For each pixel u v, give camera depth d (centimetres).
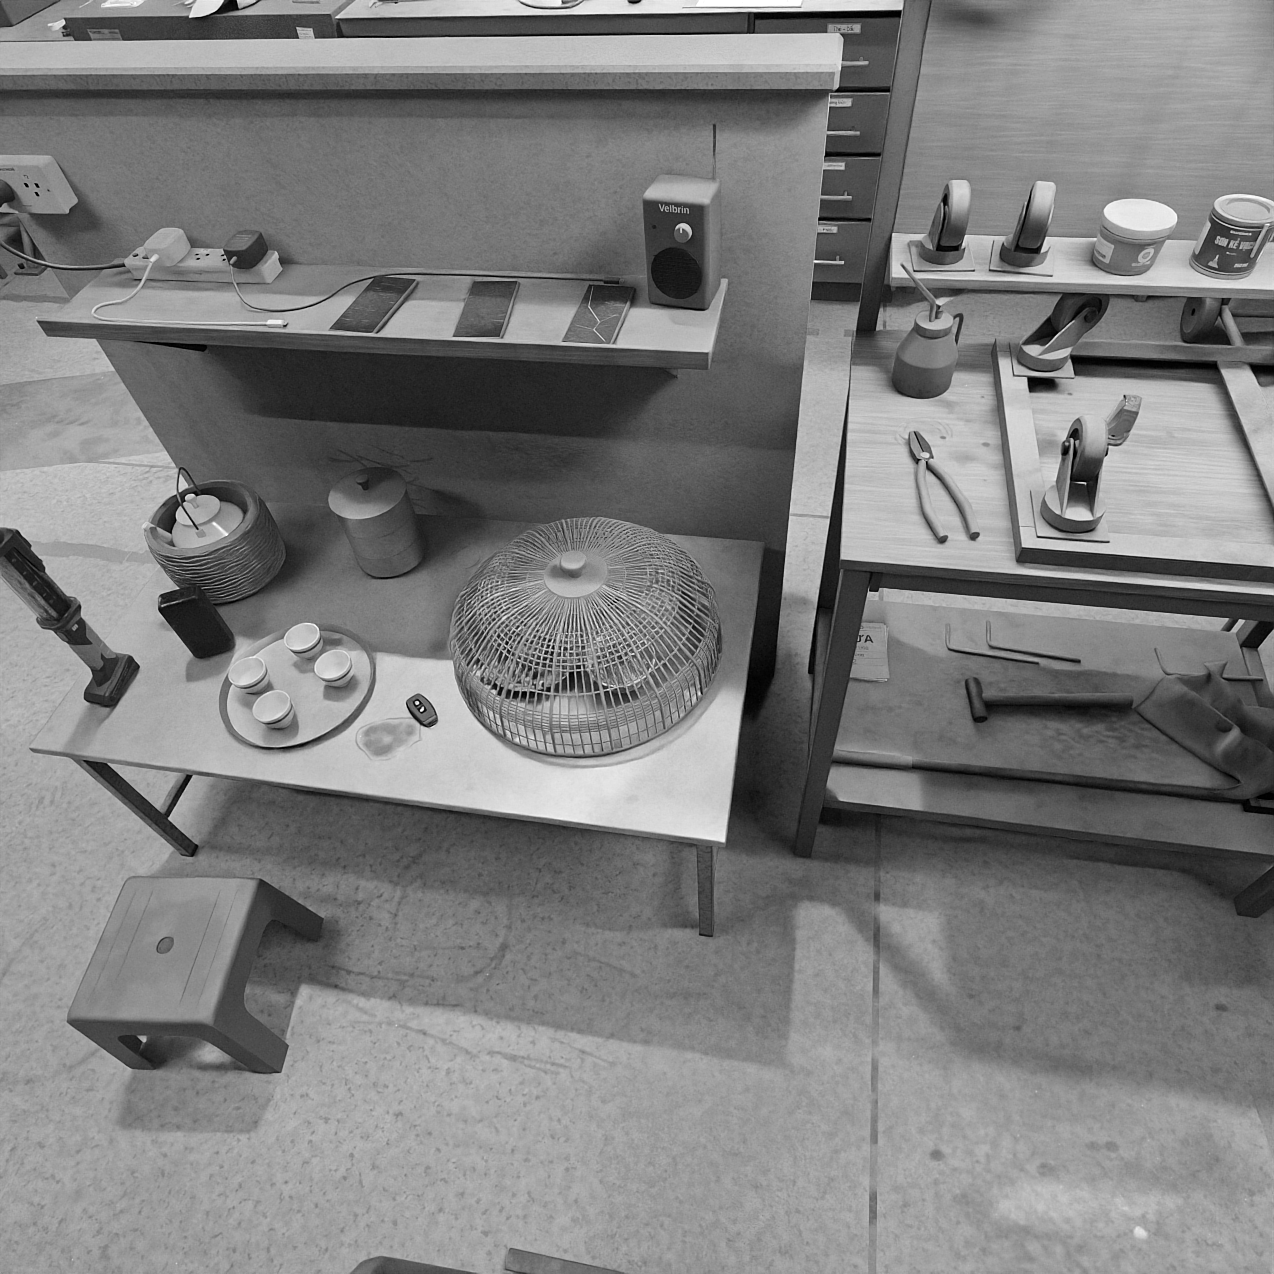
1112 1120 138.1
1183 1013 147.4
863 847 169.7
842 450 145.8
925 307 287.9
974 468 111.1
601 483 158.9
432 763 133.9
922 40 101.7
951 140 109.8
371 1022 154.6
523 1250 131.1
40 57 118.7
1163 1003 148.6
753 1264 129.3
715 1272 129.0
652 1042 149.6
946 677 164.8
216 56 114.5
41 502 251.9
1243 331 268.7
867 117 244.4
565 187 117.1
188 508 151.3
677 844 172.5
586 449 153.1
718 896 165.2
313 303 125.0
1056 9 97.5
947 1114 140.1
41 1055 154.4
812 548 221.4
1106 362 123.4
